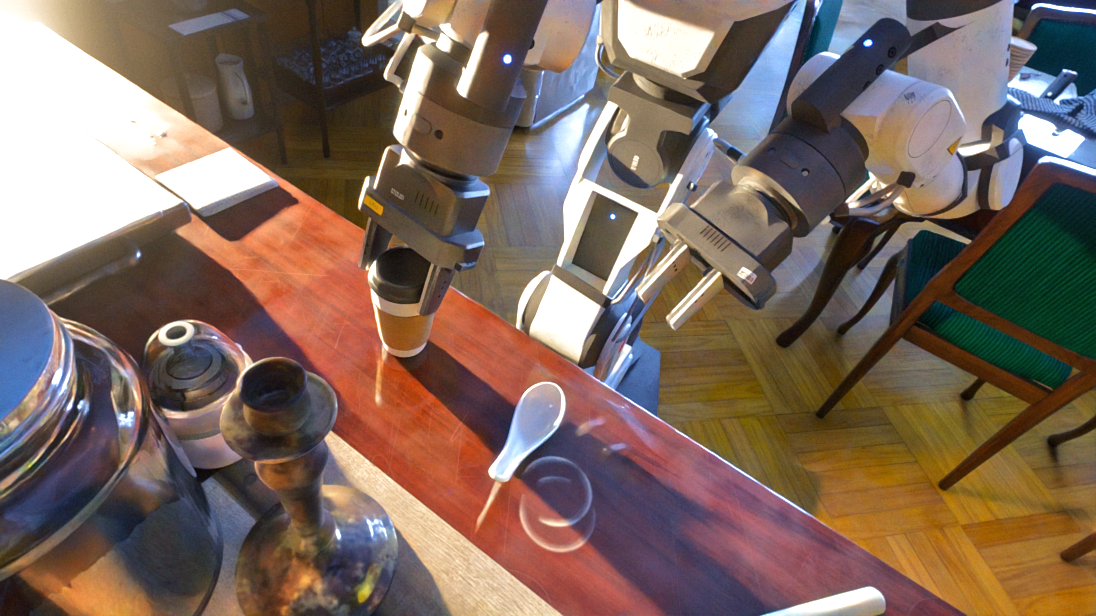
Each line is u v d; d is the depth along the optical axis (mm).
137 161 729
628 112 833
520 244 2133
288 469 312
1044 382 1424
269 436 289
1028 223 1191
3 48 856
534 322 1026
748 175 509
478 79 385
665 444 566
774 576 492
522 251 2107
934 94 457
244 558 425
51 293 521
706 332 1972
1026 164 1337
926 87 462
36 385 236
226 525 448
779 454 1674
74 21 1765
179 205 629
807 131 482
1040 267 1227
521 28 369
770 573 493
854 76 461
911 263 1684
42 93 795
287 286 627
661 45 706
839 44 4302
